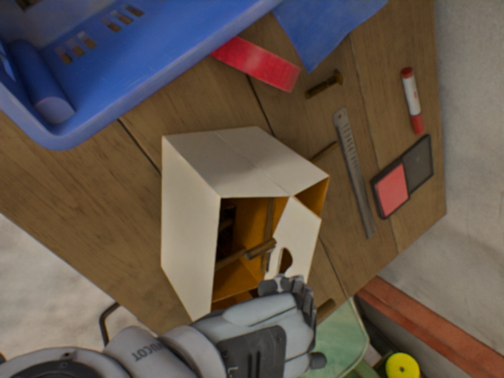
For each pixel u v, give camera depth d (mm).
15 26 346
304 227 375
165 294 603
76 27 365
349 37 553
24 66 289
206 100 484
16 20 345
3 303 1392
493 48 646
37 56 314
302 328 220
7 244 1300
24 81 268
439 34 714
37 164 420
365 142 673
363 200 748
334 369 1660
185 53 246
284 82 403
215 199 378
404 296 1005
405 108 684
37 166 421
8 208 426
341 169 675
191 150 449
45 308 1486
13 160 406
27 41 349
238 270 483
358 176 706
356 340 1621
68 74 295
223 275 472
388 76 626
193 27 265
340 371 1654
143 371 161
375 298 1128
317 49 531
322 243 752
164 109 462
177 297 618
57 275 1446
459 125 819
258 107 528
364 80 603
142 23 307
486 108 734
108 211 488
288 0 476
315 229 362
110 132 443
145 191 501
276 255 425
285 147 487
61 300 1505
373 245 847
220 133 502
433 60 662
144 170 486
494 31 627
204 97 480
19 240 1314
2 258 1314
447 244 1183
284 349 213
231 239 612
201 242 426
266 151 471
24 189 425
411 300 993
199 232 427
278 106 544
